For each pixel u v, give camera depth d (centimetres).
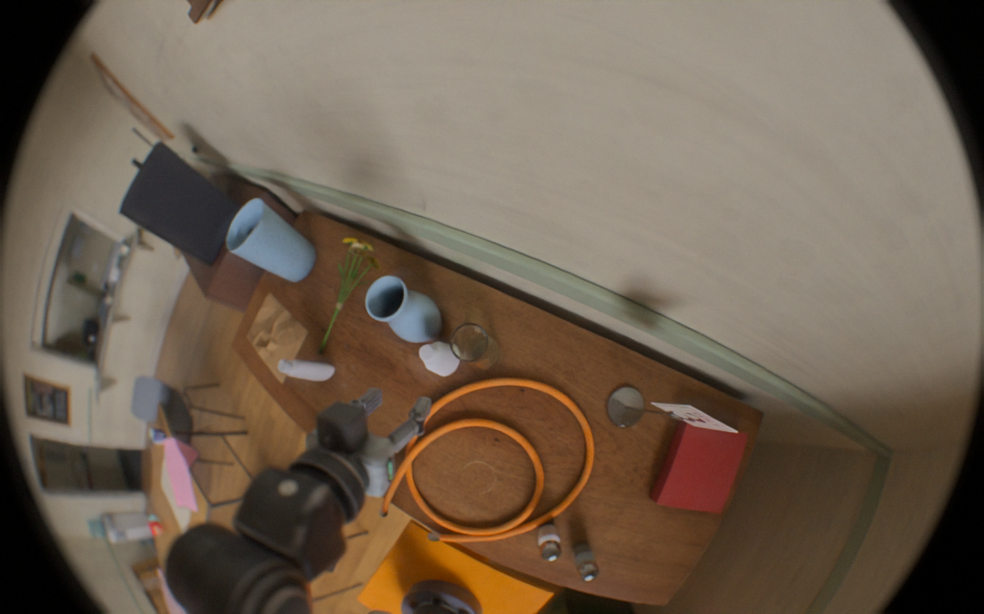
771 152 8.9
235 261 73.1
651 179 16.7
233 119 33.7
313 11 11.1
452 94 17.6
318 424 12.6
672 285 26.8
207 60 16.3
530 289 51.8
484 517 40.8
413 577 39.1
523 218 30.6
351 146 30.9
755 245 15.1
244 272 78.4
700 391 41.9
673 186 16.0
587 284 36.3
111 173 69.7
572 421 44.3
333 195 48.5
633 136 14.4
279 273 54.7
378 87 19.1
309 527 7.1
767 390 30.4
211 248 64.9
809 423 33.3
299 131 31.4
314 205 70.3
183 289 195.7
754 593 27.8
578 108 14.5
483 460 44.2
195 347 166.8
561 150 18.8
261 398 142.4
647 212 19.9
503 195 28.2
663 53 8.4
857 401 16.0
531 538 38.5
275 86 21.7
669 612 52.6
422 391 49.2
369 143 28.8
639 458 40.4
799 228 10.9
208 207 58.2
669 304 30.6
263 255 46.7
